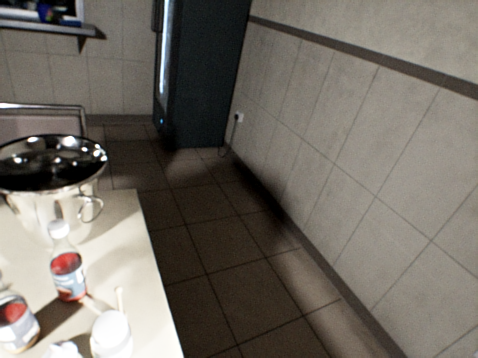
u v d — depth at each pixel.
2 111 2.246
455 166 0.981
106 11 2.180
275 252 1.726
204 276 1.470
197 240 1.675
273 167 2.024
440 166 1.027
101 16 2.184
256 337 1.249
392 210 1.221
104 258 0.599
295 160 1.794
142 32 2.389
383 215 1.264
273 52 1.894
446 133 0.998
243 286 1.468
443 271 1.047
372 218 1.318
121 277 0.570
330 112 1.493
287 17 1.728
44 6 1.807
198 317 1.273
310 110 1.628
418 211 1.117
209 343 1.184
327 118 1.516
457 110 0.958
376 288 1.328
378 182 1.272
